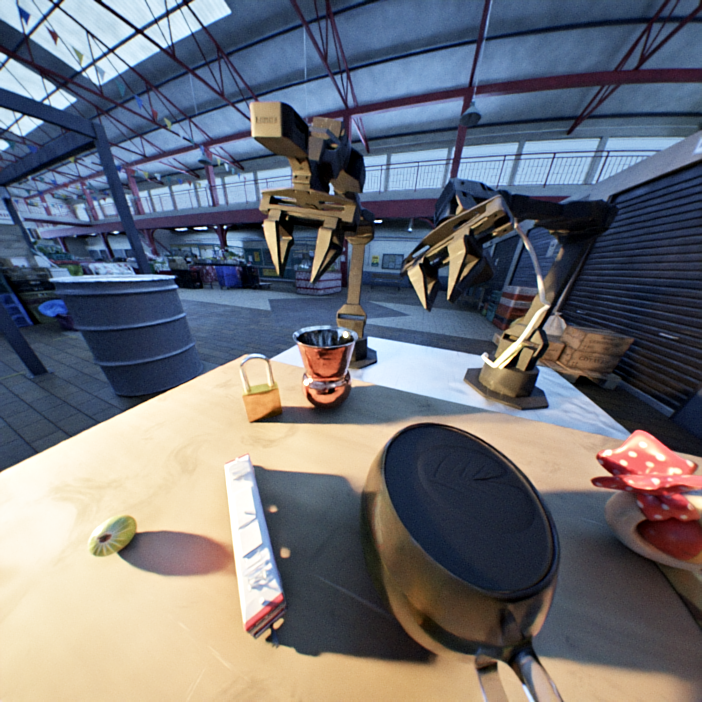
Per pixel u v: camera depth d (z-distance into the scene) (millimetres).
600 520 147
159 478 162
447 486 91
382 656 90
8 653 78
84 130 1528
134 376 1357
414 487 90
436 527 76
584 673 84
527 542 72
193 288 7073
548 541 73
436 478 95
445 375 595
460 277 218
